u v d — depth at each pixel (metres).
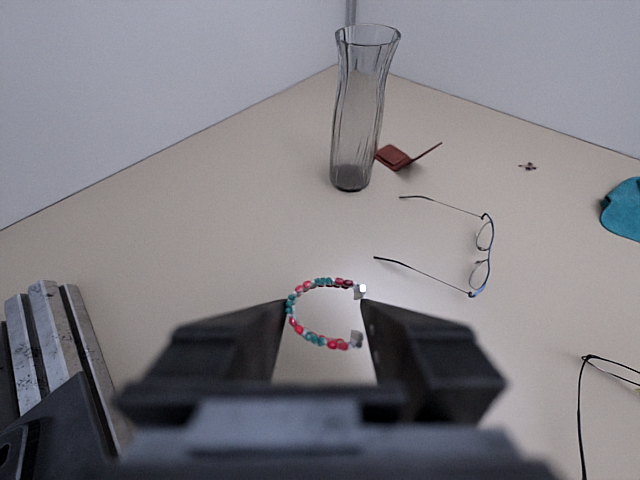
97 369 0.215
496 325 0.236
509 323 0.237
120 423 0.195
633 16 0.290
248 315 0.088
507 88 0.430
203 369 0.058
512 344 0.226
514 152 0.390
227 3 0.359
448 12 0.417
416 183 0.355
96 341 0.237
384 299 0.255
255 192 0.355
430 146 0.406
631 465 0.176
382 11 0.495
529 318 0.239
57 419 0.168
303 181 0.366
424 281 0.265
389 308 0.107
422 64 0.509
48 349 0.201
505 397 0.202
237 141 0.433
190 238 0.310
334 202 0.338
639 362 0.214
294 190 0.355
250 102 0.499
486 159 0.382
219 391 0.050
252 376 0.080
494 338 0.229
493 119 0.448
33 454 0.156
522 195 0.335
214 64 0.400
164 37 0.330
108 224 0.328
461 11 0.404
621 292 0.251
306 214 0.327
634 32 0.297
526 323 0.236
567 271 0.267
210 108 0.442
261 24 0.416
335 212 0.327
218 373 0.057
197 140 0.439
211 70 0.402
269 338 0.105
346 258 0.285
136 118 0.365
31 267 0.292
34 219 0.338
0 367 0.203
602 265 0.269
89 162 0.355
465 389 0.056
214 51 0.387
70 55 0.277
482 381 0.056
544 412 0.196
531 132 0.420
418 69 0.522
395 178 0.363
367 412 0.052
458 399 0.059
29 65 0.260
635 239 0.285
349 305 0.252
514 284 0.260
